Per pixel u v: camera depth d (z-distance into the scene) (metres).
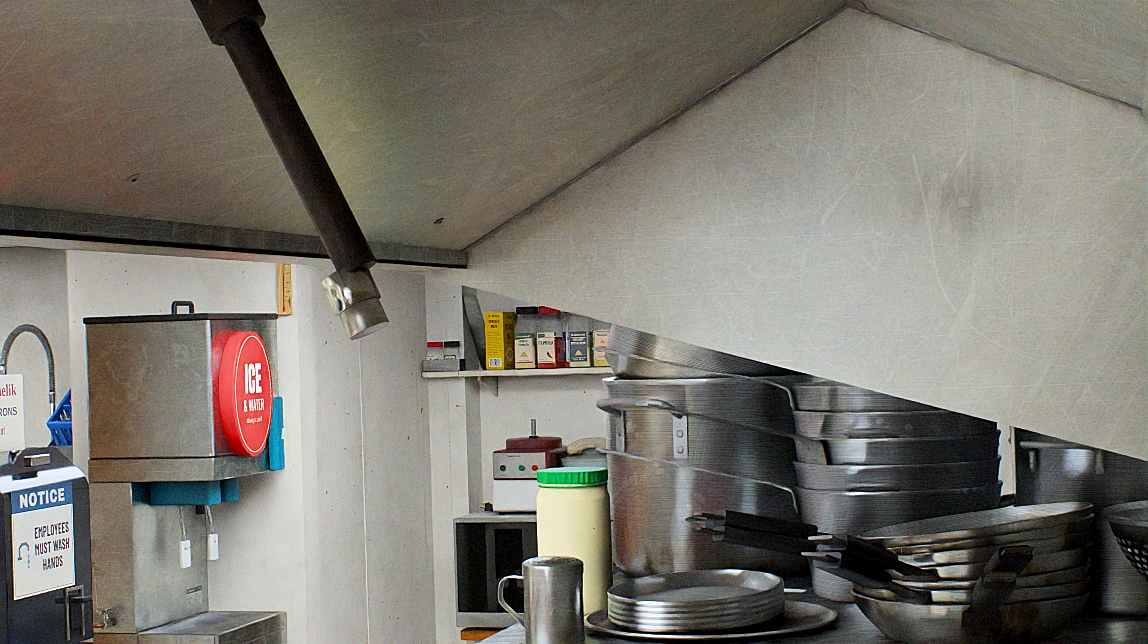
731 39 1.876
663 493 2.676
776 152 2.032
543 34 1.533
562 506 2.384
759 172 2.037
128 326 4.908
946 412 2.375
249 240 1.602
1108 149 1.938
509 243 2.116
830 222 2.017
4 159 1.182
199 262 5.348
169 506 5.100
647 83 1.861
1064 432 1.951
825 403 2.423
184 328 4.864
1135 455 1.932
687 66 1.883
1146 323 1.928
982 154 1.973
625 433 2.727
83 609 3.549
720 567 2.649
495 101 1.638
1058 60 1.783
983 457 2.416
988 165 1.971
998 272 1.969
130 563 4.909
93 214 1.360
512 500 6.056
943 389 1.985
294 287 5.268
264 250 1.629
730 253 2.047
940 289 1.985
